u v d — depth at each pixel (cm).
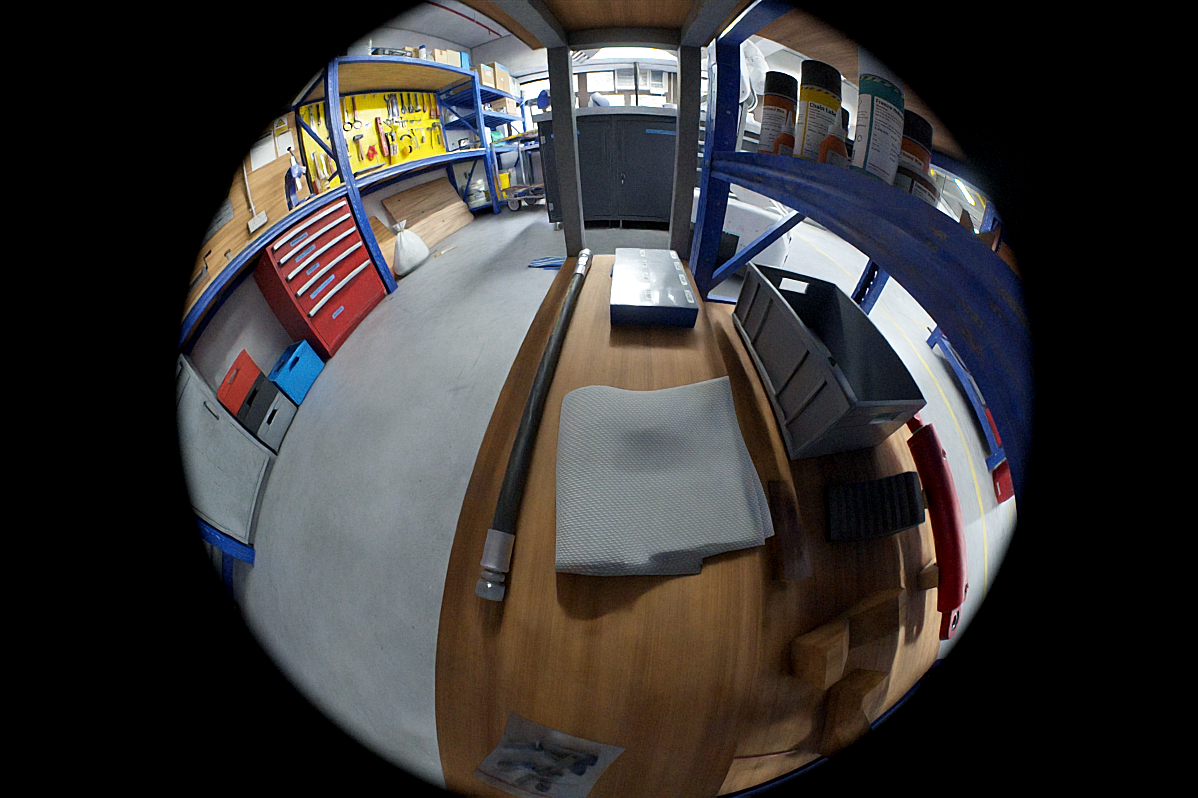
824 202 12.0
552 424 25.6
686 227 44.8
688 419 23.8
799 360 32.7
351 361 82.9
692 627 13.3
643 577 16.4
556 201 140.4
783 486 32.0
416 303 108.3
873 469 30.8
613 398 24.0
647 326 35.1
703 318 36.3
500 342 80.5
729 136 29.4
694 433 23.1
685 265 48.8
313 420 60.9
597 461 19.9
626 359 31.1
